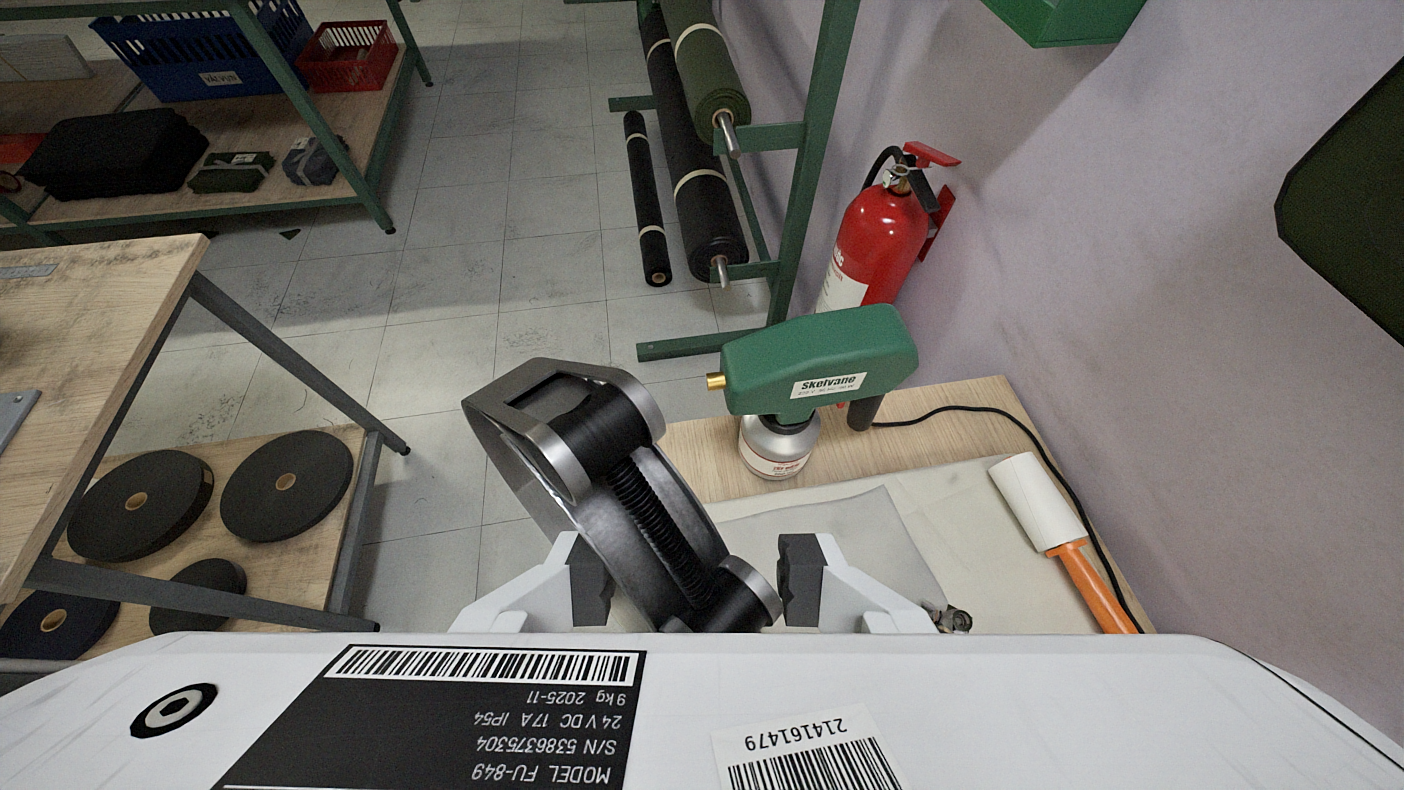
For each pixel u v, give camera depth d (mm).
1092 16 471
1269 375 414
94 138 1772
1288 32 374
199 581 1086
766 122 1765
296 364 1063
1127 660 78
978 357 784
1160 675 76
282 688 70
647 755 62
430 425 1532
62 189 1735
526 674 73
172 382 1599
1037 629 506
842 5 862
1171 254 478
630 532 119
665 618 125
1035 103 610
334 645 78
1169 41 454
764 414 528
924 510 572
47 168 1672
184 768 59
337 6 3135
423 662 75
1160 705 70
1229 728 67
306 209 2071
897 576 531
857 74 1051
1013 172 660
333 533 1172
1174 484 505
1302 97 371
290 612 957
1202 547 486
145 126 1817
